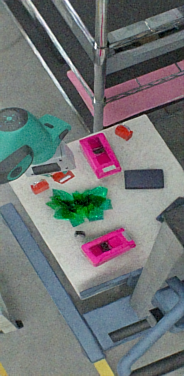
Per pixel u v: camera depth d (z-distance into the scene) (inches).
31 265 112.05
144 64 96.62
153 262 68.87
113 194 89.62
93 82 95.99
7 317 95.34
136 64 96.61
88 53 96.01
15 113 73.56
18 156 73.87
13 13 115.12
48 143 77.16
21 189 89.73
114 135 91.44
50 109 118.11
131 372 65.14
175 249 57.15
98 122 102.27
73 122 117.60
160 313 76.86
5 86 119.03
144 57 95.39
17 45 120.75
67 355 108.87
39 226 88.63
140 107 109.98
